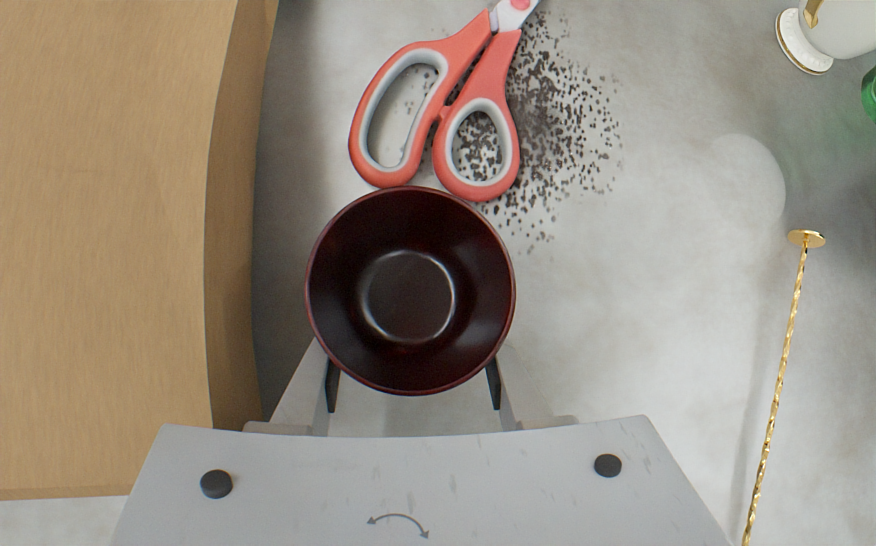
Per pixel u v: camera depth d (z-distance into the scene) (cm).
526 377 13.5
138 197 7.9
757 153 30.2
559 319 20.0
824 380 26.9
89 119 7.3
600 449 9.5
